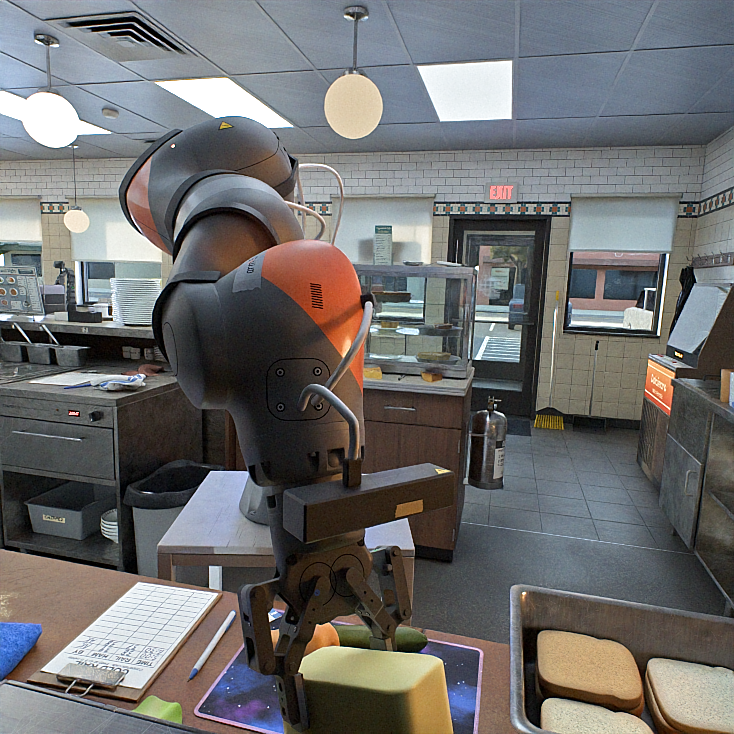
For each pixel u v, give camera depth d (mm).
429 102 4081
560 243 5405
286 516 345
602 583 2596
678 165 5058
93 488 2905
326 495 339
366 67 3453
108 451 2237
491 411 2825
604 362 5461
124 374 2667
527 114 4298
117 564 2316
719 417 2510
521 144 5216
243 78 3733
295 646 393
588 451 4690
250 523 1071
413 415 2606
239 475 1327
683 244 5140
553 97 3893
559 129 4678
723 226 4429
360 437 436
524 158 5377
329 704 384
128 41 3133
